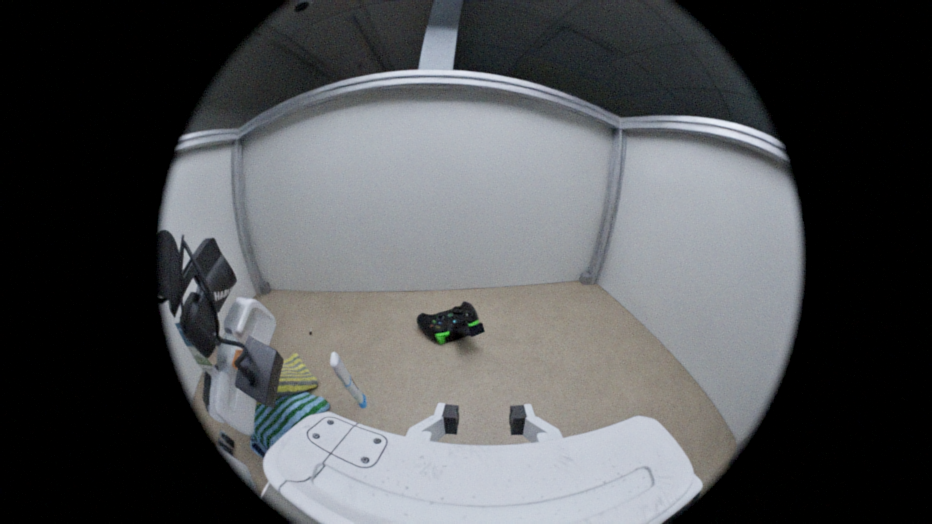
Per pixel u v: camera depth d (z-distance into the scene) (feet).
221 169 0.624
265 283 1.530
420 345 1.400
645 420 0.202
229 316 0.347
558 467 0.166
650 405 0.811
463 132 1.505
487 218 1.880
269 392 0.288
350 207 1.561
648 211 1.551
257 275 1.458
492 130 1.539
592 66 3.392
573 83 4.897
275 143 1.038
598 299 2.067
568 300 2.046
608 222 2.024
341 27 1.396
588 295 2.142
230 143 0.626
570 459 0.177
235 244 1.091
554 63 3.867
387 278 1.928
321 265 1.705
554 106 1.499
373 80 1.045
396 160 1.493
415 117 1.365
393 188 1.589
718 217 0.770
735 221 0.597
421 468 0.170
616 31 1.460
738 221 0.566
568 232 2.121
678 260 1.234
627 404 0.882
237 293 1.096
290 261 1.586
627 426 0.208
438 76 1.158
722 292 0.745
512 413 0.351
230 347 0.280
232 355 0.268
